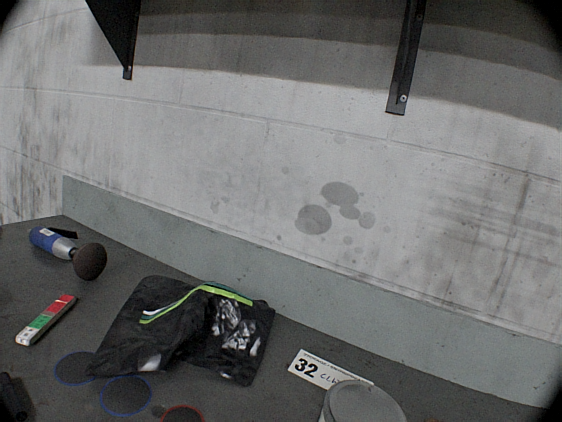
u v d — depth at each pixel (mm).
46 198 794
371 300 428
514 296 375
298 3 439
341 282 442
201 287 407
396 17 388
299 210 487
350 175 446
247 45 483
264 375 356
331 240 472
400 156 414
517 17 324
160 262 586
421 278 425
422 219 414
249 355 378
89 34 636
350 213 454
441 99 382
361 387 260
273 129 486
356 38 414
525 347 349
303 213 485
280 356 395
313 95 451
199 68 526
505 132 355
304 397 333
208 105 529
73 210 690
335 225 466
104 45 619
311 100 454
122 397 277
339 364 401
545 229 349
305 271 464
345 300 444
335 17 421
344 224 460
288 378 359
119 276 502
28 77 771
